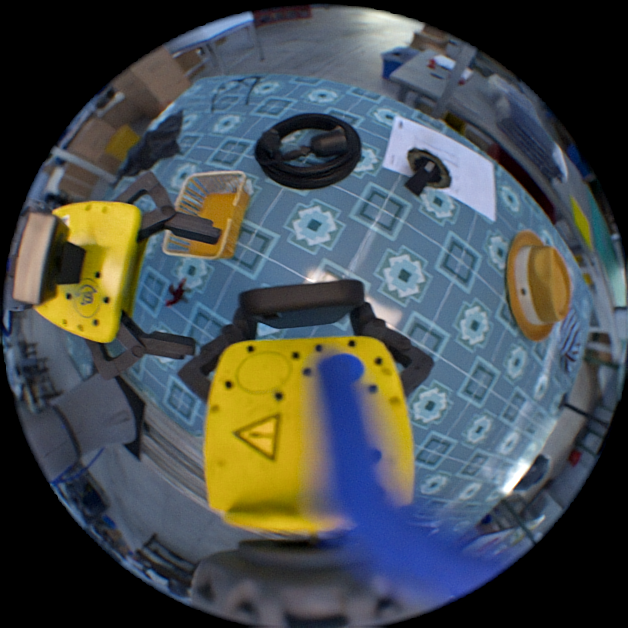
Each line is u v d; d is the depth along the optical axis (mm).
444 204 374
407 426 83
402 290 391
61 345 1456
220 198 400
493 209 363
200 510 1384
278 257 403
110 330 102
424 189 375
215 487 60
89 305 89
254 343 126
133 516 1615
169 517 1463
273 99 380
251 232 403
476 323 383
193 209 374
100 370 106
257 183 397
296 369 107
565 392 361
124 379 431
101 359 106
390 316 395
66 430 176
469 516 407
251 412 87
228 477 64
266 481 62
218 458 70
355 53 1017
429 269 385
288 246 400
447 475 404
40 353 1621
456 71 206
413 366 128
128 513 1630
